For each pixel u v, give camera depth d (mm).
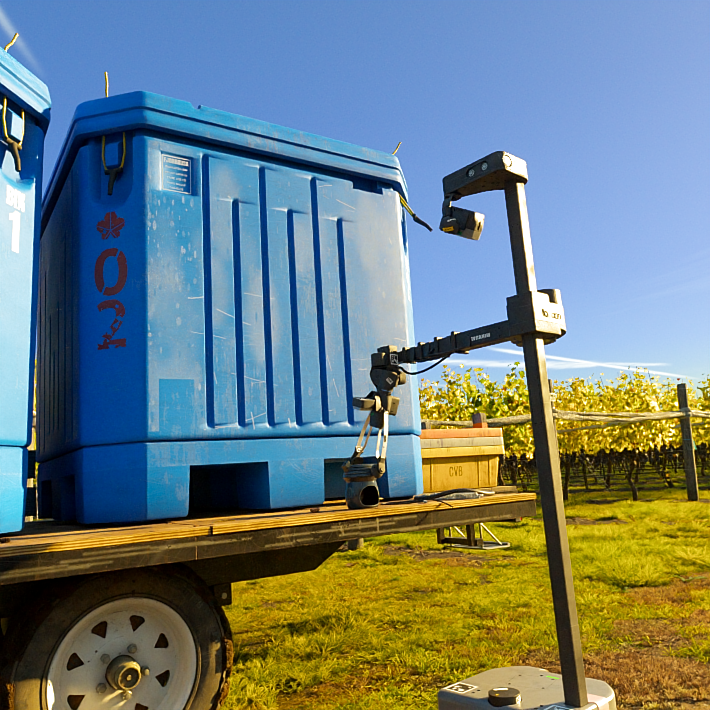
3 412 1598
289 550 1935
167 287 1867
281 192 2134
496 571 4193
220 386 1899
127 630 1545
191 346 1873
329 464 2613
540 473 1489
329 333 2134
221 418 1882
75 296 1925
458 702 1496
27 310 1716
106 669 1503
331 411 2084
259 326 2002
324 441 2060
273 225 2095
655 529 5712
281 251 2093
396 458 2195
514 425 8269
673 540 4879
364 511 1712
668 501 9060
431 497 2025
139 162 1897
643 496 10260
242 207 2046
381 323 2256
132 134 1960
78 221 1924
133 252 1853
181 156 1968
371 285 2263
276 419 1976
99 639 1510
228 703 2021
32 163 1803
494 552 5079
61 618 1430
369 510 1721
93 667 1486
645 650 2301
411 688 2057
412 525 1789
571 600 1428
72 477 2099
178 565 1601
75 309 1918
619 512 7731
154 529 1520
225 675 1598
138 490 1744
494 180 1604
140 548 1400
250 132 2096
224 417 1888
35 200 1787
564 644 1413
